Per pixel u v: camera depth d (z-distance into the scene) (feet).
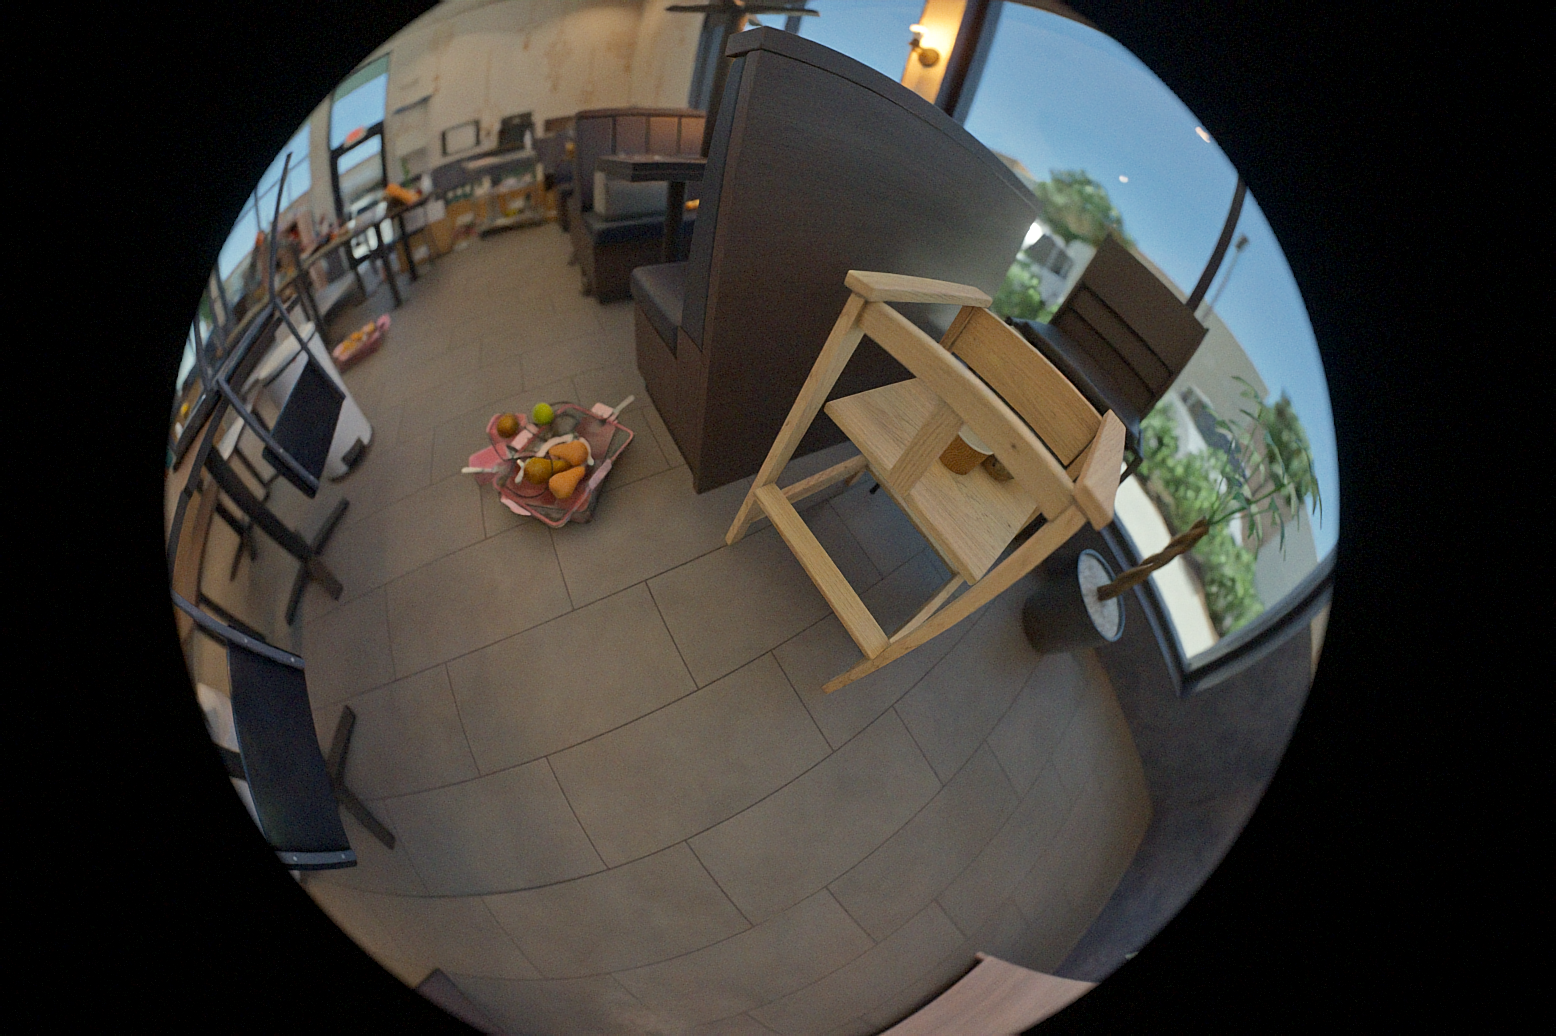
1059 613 2.612
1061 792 2.036
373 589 2.094
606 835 1.669
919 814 2.022
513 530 2.819
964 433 1.764
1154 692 2.113
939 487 1.628
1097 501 0.719
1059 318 2.293
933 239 2.017
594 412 3.355
